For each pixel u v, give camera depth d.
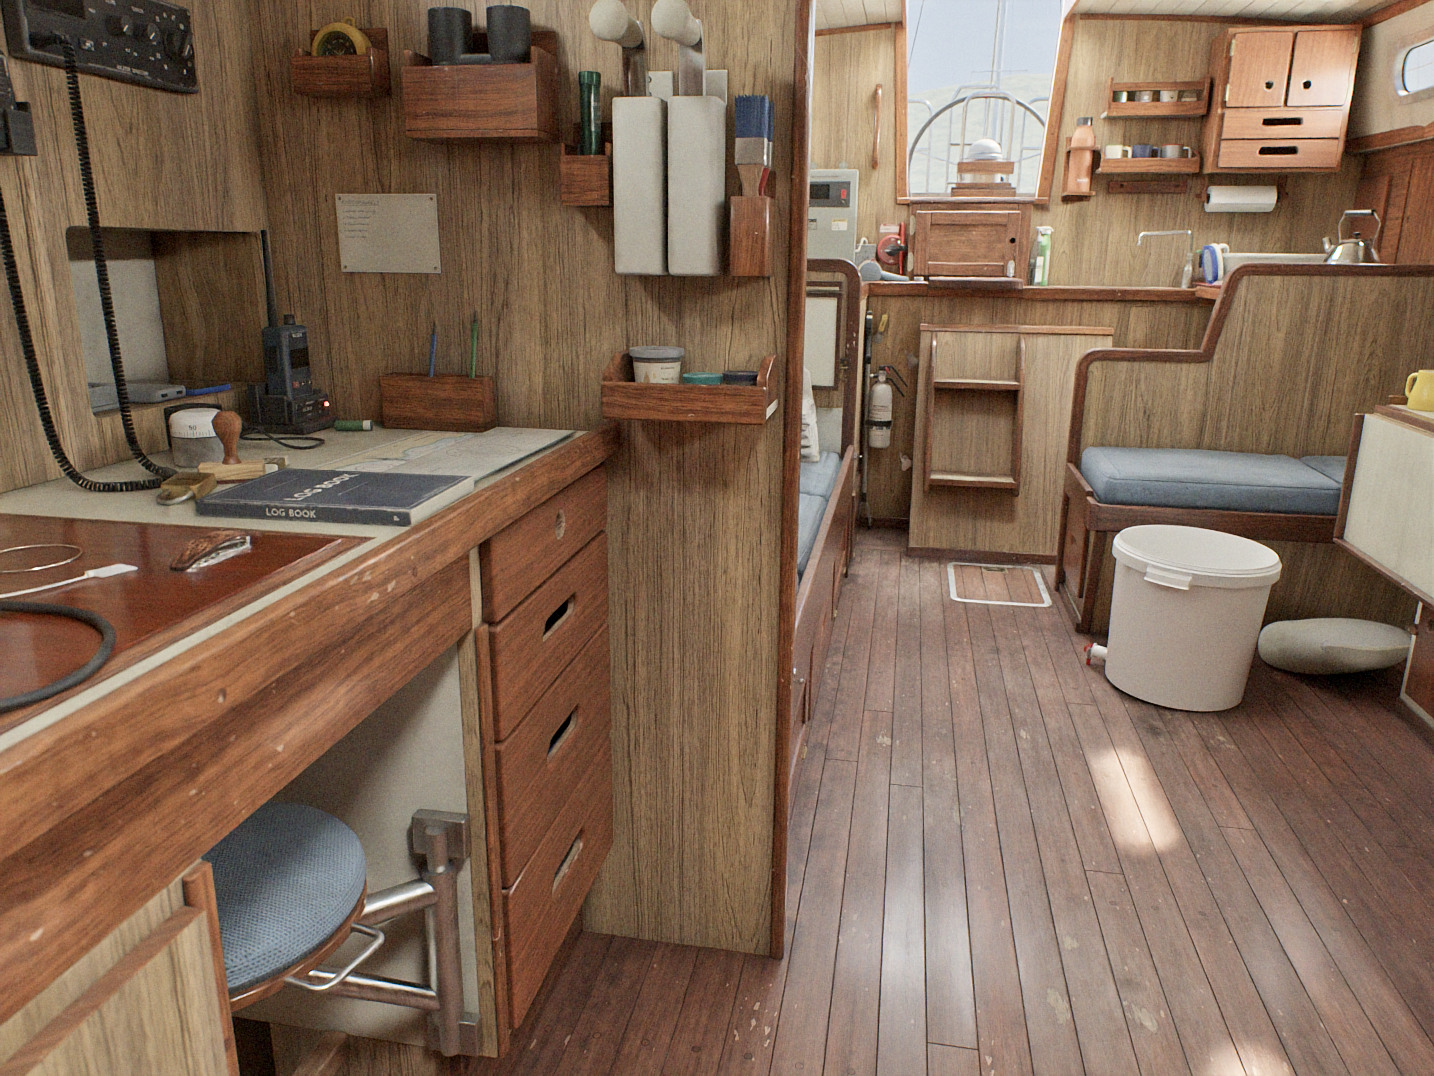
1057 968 1.575
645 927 1.627
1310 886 1.787
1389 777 2.165
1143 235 3.856
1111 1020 1.469
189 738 0.624
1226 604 2.371
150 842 0.596
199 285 1.461
